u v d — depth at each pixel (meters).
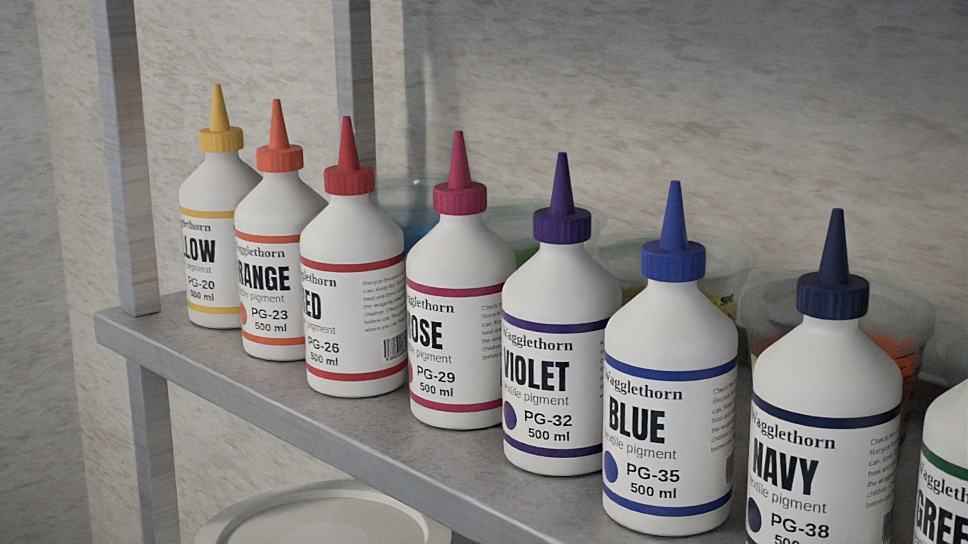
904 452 0.837
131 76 1.062
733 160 0.994
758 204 0.985
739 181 0.994
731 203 1.003
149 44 1.617
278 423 0.933
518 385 0.803
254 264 0.986
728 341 0.715
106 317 1.113
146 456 1.146
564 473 0.807
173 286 1.699
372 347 0.923
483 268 0.848
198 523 1.782
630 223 1.085
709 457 0.724
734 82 0.979
